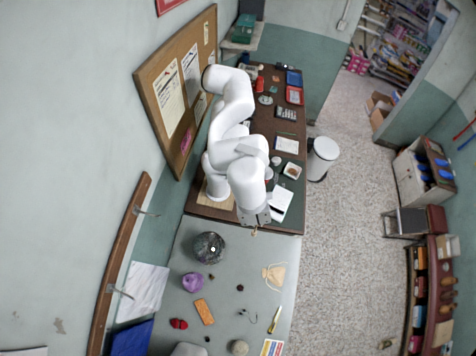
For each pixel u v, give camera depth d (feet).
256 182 1.223
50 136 0.659
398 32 8.583
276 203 3.169
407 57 8.983
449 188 4.082
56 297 0.706
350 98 9.014
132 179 1.505
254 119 4.181
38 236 0.632
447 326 2.355
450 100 4.219
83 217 0.976
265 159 1.337
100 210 1.140
